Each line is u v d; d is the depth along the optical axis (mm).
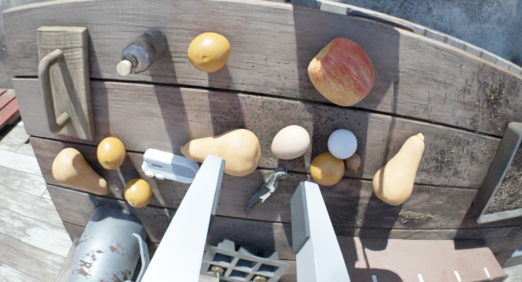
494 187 430
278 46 367
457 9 1035
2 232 664
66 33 335
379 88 393
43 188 859
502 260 696
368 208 530
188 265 84
